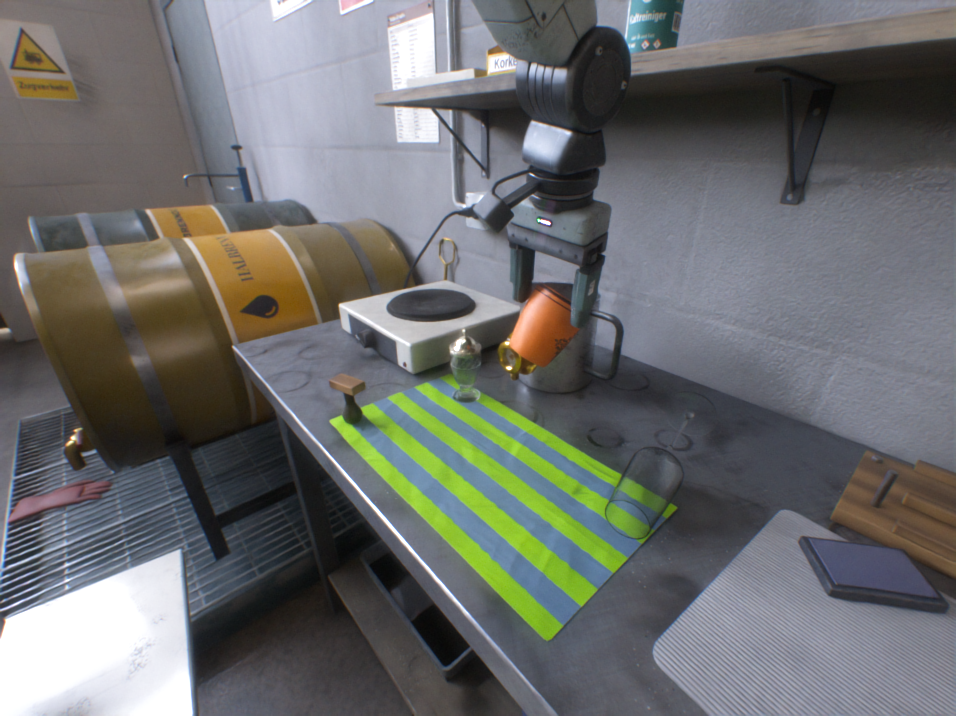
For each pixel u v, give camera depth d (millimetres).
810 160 585
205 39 2279
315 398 734
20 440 1833
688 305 779
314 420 675
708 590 418
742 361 738
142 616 361
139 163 3145
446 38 1014
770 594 414
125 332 954
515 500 526
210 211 1734
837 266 603
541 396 745
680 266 768
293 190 2015
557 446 620
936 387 565
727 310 731
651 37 567
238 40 1950
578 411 704
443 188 1193
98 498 1494
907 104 508
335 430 652
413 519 499
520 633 383
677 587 424
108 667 325
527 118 913
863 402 629
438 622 1083
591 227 403
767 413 704
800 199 610
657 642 373
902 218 540
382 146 1352
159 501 1691
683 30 653
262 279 1144
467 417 683
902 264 553
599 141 376
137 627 352
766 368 713
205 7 2127
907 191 530
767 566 442
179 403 1048
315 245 1274
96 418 946
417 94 790
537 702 342
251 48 1870
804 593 416
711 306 749
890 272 564
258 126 2096
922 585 408
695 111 674
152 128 3126
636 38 576
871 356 606
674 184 732
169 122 3176
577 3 300
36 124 2759
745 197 660
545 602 409
